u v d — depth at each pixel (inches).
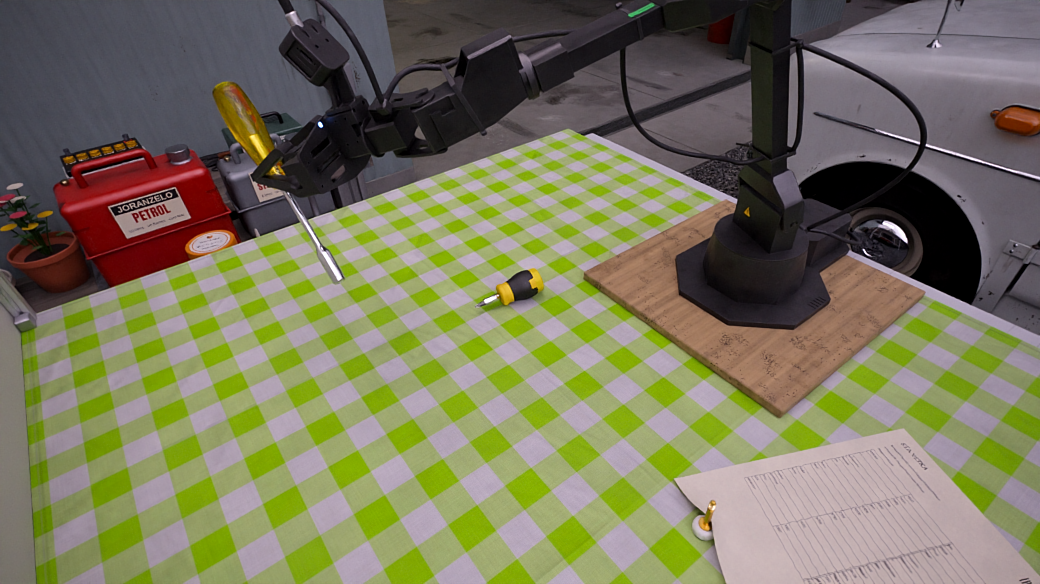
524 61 20.08
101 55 65.31
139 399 27.28
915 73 54.60
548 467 23.64
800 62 22.76
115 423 26.19
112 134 69.63
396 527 21.78
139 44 66.88
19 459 23.95
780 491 22.47
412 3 216.92
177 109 72.33
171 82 70.64
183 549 21.39
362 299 32.73
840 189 67.14
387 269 34.96
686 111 125.84
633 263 33.69
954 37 56.99
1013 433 24.33
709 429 24.90
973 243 59.20
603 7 203.14
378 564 20.69
